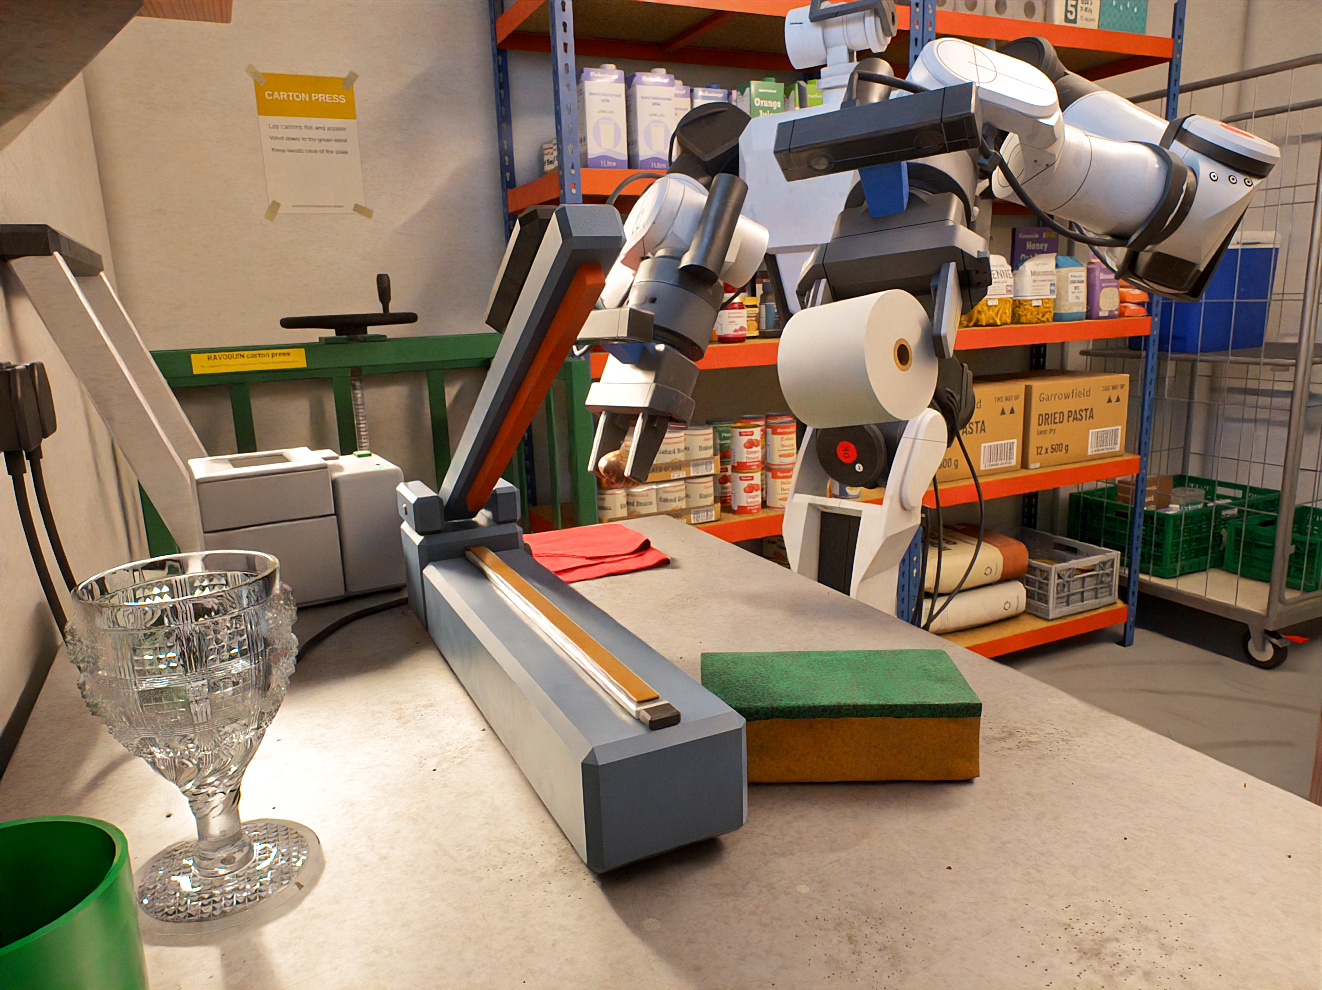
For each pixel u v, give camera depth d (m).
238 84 2.006
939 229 0.576
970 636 2.709
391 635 0.745
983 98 0.656
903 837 0.447
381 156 2.158
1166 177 0.709
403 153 2.177
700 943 0.380
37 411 0.561
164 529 1.525
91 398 0.887
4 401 0.521
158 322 2.023
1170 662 2.814
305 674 0.672
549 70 2.289
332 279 2.161
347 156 2.125
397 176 2.181
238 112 2.016
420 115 2.178
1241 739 2.336
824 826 0.459
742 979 0.359
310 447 2.208
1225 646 2.919
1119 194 0.713
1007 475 2.611
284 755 0.552
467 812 0.483
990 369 3.102
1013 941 0.374
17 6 0.678
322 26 2.055
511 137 2.251
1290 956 0.360
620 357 0.855
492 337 1.955
